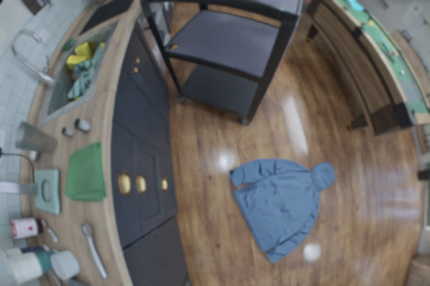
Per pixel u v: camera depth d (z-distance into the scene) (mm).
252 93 1207
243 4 349
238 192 1220
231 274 1095
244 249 1145
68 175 322
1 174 177
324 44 1638
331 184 1246
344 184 1244
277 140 1329
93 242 314
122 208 446
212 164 1288
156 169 834
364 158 1295
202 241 1160
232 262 1120
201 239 1163
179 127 1352
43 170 328
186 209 1214
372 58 727
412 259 886
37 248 233
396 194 1191
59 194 339
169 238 843
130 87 612
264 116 1374
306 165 1285
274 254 1105
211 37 761
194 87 1217
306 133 1345
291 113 1384
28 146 238
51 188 313
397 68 665
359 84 981
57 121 394
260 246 1133
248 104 1185
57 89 461
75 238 312
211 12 829
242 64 715
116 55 446
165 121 1154
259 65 715
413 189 1185
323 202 1215
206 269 1105
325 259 1094
